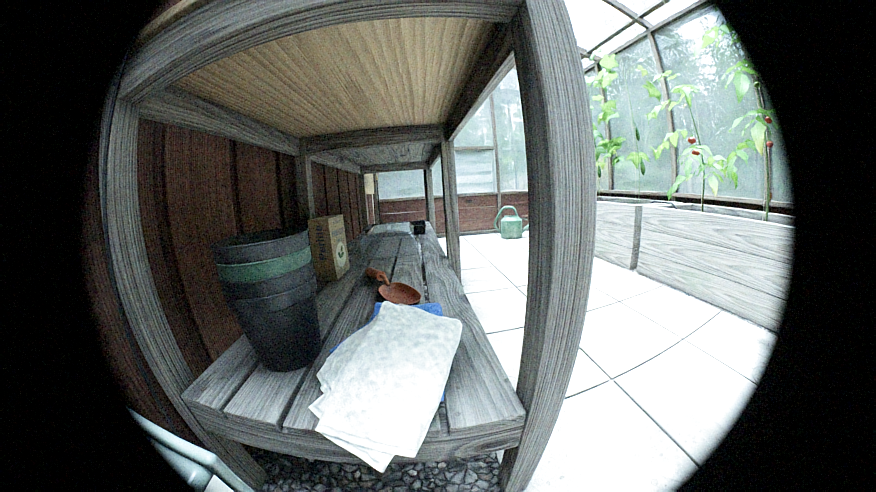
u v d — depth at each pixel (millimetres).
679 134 6644
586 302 181
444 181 797
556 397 200
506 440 211
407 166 1757
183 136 280
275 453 308
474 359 309
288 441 186
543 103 156
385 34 261
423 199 2603
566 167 160
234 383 223
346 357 257
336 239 682
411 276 676
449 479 298
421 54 326
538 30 141
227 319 384
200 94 265
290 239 268
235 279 223
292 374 268
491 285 1264
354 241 1244
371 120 663
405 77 407
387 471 317
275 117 489
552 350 186
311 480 268
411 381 224
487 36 276
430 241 1132
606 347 613
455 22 244
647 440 258
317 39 241
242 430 180
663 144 1002
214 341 327
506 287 1218
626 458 242
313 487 251
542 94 155
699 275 700
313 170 968
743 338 352
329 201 1168
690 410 265
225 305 387
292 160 768
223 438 203
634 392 402
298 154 723
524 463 224
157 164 232
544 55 145
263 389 227
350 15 150
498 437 208
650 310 739
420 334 291
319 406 211
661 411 309
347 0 130
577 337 187
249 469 215
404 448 160
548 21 140
